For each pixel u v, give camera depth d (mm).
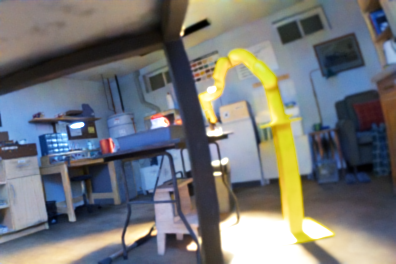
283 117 1238
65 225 3029
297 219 1186
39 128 3925
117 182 3817
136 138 1379
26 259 1994
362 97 1804
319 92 2356
